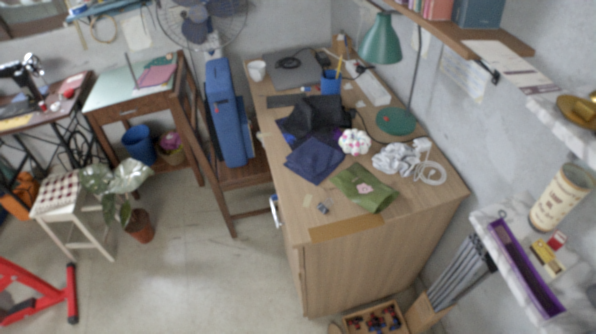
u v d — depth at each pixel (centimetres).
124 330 123.3
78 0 127.1
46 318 124.4
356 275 104.3
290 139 104.3
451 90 87.9
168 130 205.3
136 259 153.2
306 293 106.2
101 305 131.7
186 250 158.1
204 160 122.0
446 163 93.7
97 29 144.8
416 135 103.7
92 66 158.1
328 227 79.8
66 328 121.3
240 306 135.9
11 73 119.4
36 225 167.2
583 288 44.6
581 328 40.3
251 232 165.8
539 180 58.6
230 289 142.3
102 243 143.4
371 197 82.7
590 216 46.4
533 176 60.4
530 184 61.8
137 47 160.4
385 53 81.5
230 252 157.2
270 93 125.1
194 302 136.9
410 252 103.7
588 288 43.8
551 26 47.1
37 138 165.2
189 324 128.5
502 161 71.3
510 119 65.5
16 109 132.4
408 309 130.0
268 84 130.1
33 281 114.8
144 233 153.8
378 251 94.9
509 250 51.7
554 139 52.5
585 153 31.0
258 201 180.8
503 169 71.3
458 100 85.6
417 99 109.2
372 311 130.8
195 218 173.2
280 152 100.4
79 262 149.3
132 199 184.0
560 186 45.9
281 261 152.9
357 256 93.1
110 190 131.4
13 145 172.4
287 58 140.1
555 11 45.6
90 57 154.0
